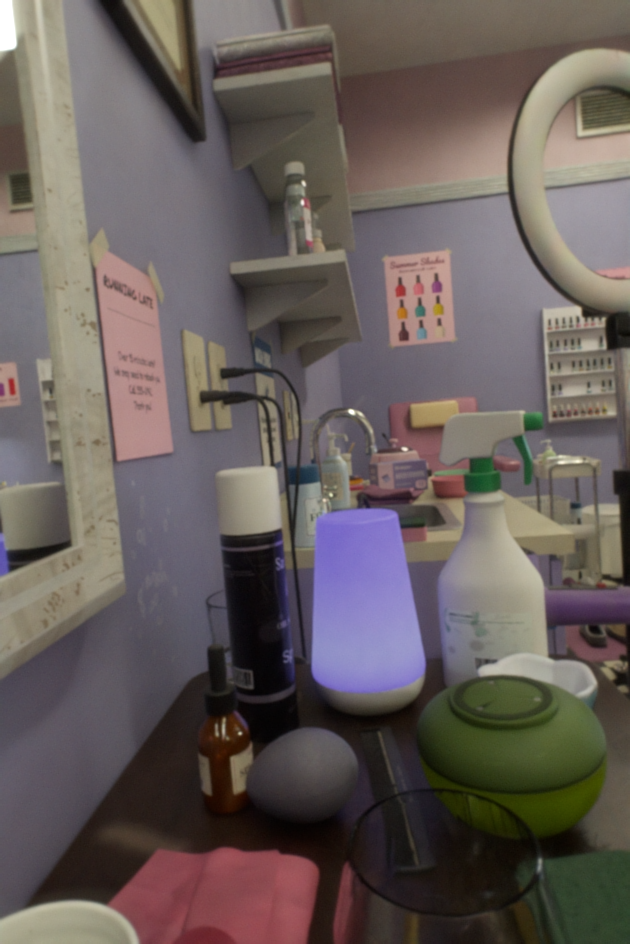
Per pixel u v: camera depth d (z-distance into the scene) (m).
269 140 1.161
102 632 0.509
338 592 0.567
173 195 0.790
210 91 1.038
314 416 2.322
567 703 0.408
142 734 0.572
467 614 0.594
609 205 3.950
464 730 0.392
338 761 0.421
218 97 1.072
